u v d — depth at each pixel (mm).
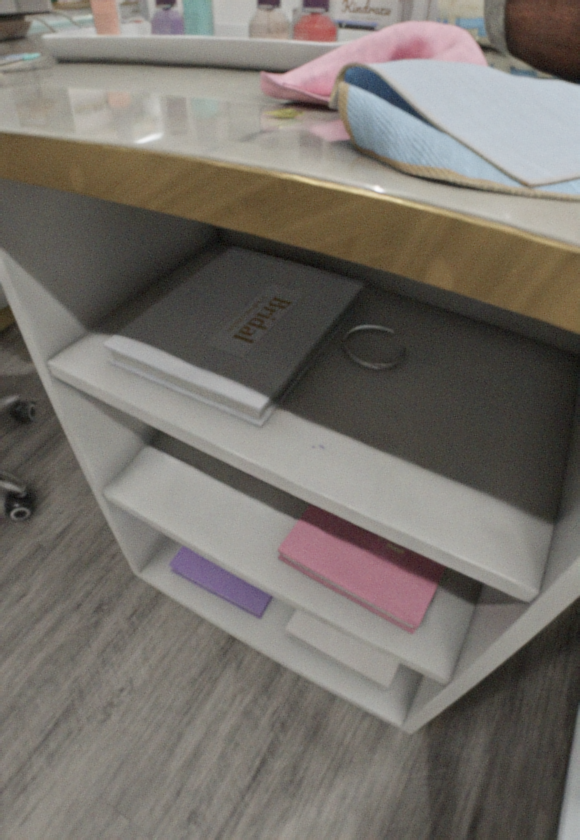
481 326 498
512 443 383
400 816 602
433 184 151
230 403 397
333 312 469
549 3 304
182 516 579
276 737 679
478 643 405
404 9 2657
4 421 1133
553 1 302
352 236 159
